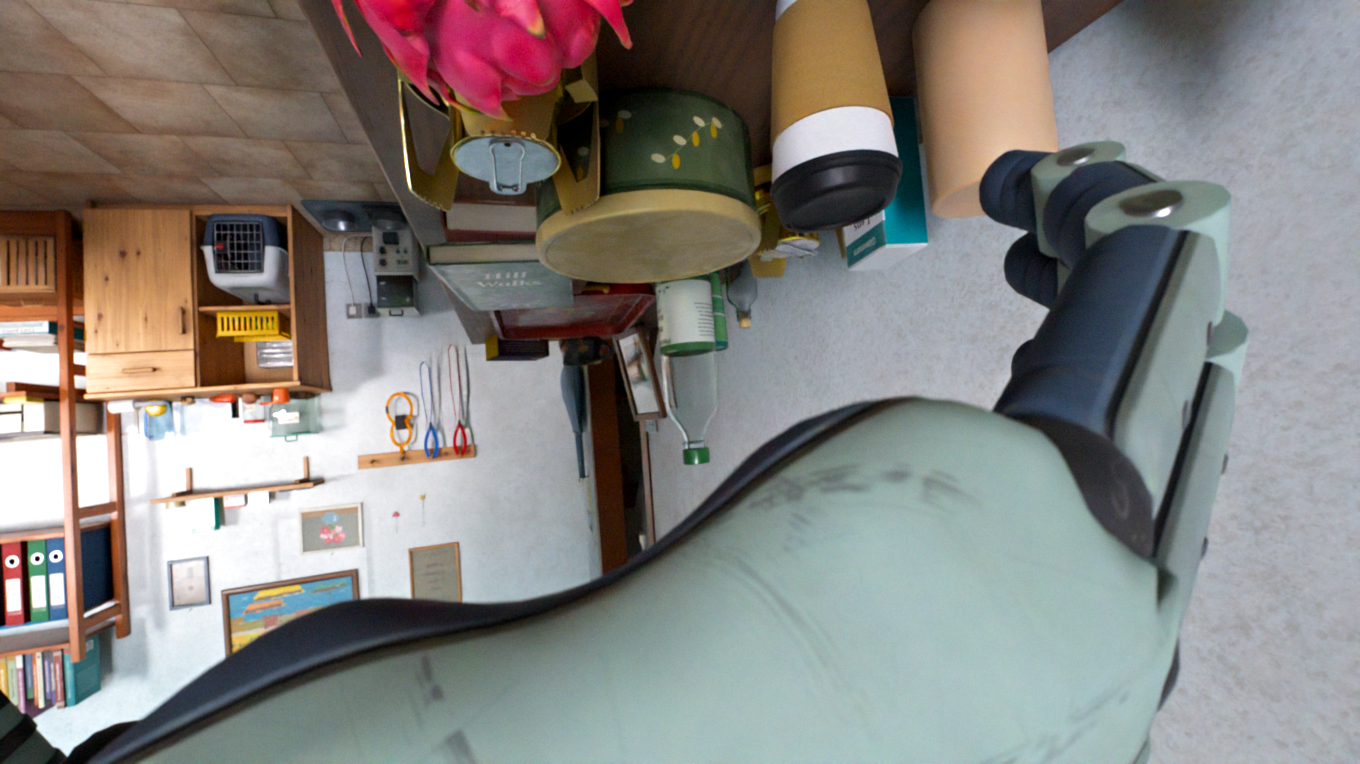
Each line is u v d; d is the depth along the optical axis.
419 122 0.353
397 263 2.693
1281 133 0.250
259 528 2.667
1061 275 0.089
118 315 2.169
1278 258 0.255
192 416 2.602
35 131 1.694
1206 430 0.055
